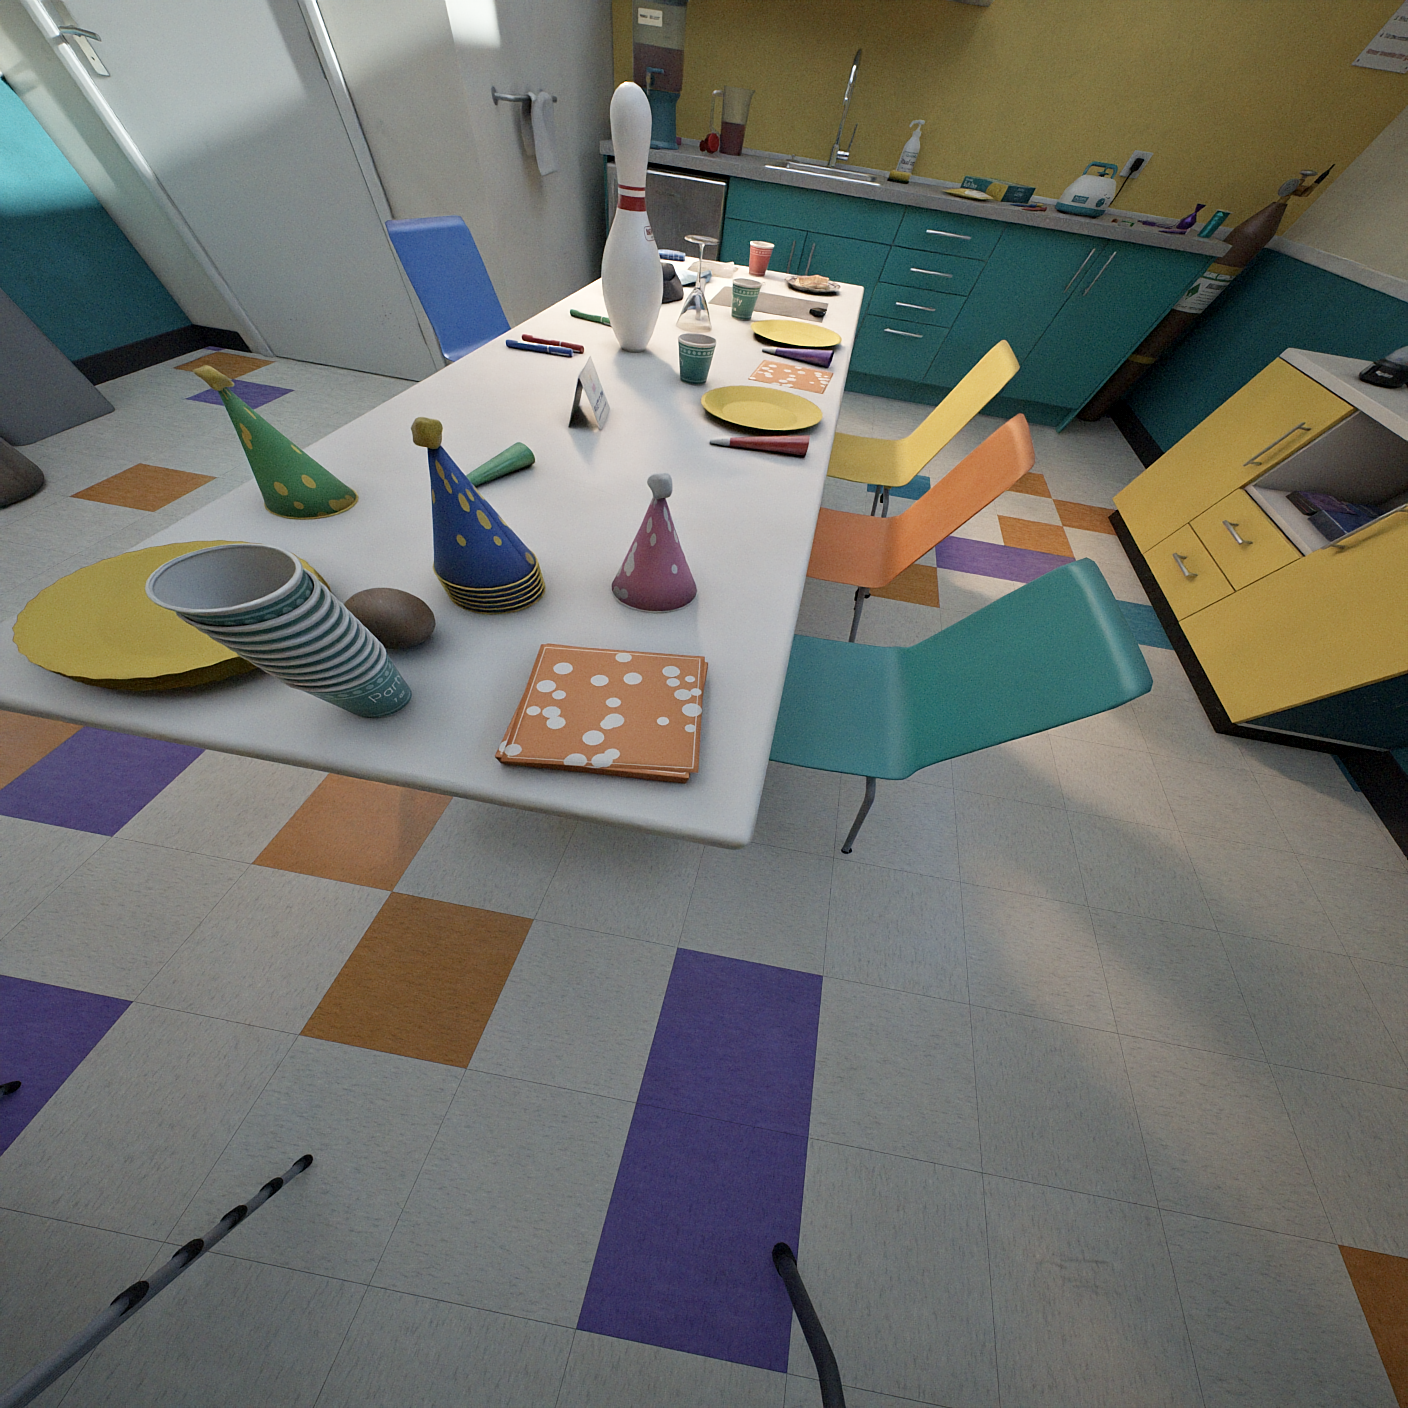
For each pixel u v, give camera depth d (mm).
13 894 897
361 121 1547
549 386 869
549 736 403
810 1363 658
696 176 2067
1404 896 1180
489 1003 867
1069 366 2460
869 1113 826
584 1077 818
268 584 313
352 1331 636
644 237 836
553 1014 867
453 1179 730
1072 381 2519
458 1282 670
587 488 677
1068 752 1350
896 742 791
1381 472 1448
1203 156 2063
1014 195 2107
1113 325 2278
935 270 2211
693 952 950
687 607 548
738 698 474
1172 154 2073
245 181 1742
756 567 605
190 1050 789
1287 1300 739
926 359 2545
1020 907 1070
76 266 1884
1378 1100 913
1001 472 850
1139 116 1999
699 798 405
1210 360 2401
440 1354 632
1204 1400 672
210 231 1910
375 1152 739
